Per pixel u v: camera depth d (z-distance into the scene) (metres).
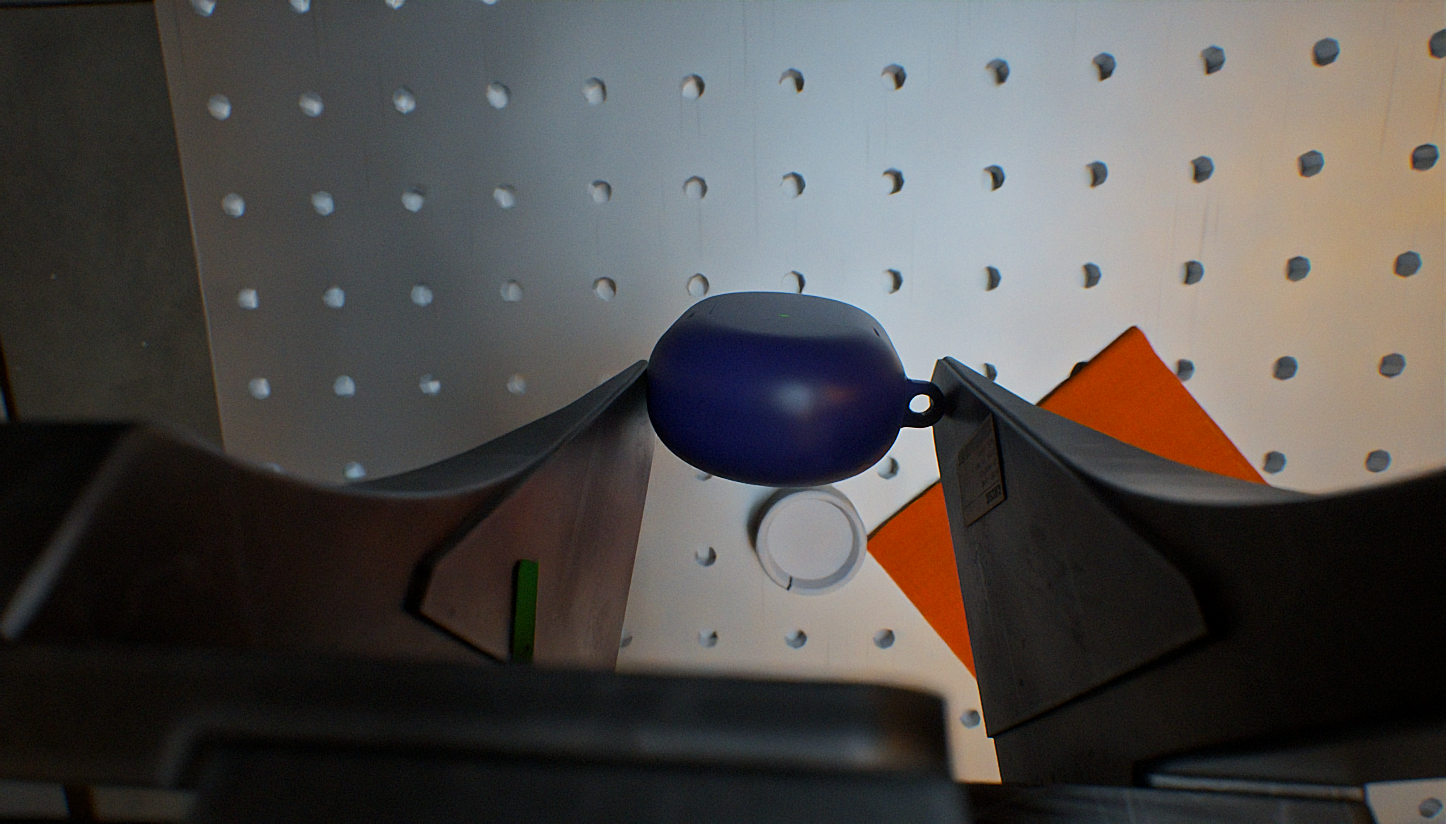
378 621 0.056
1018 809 0.066
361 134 0.368
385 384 0.390
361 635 0.054
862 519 0.385
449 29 0.357
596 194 0.377
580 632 0.105
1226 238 0.350
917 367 0.370
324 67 0.364
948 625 0.390
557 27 0.353
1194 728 0.058
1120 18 0.336
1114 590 0.068
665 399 0.123
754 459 0.116
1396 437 0.360
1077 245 0.355
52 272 1.131
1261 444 0.365
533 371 0.384
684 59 0.352
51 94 1.084
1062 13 0.338
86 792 1.292
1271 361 0.358
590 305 0.376
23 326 1.149
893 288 0.376
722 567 0.395
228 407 0.398
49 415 1.173
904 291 0.364
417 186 0.371
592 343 0.379
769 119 0.354
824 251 0.363
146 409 1.160
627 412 0.125
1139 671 0.066
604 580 0.116
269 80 0.367
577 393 0.384
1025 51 0.341
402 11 0.357
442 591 0.064
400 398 0.391
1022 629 0.095
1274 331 0.356
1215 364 0.360
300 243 0.380
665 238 0.367
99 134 1.089
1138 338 0.354
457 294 0.379
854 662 0.400
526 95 0.360
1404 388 0.356
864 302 0.366
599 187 0.377
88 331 1.144
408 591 0.060
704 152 0.359
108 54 1.068
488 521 0.073
